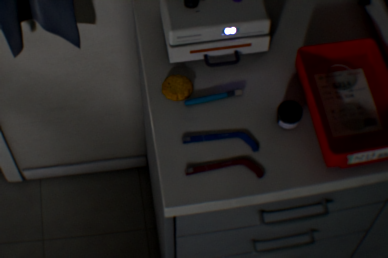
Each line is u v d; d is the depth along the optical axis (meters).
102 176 2.146
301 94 1.209
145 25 1.345
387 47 1.223
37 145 2.010
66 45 1.648
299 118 1.140
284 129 1.165
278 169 1.115
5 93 1.781
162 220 1.345
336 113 1.167
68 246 1.996
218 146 1.155
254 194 1.089
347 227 1.333
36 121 1.904
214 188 1.104
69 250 1.987
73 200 2.097
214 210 1.161
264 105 1.201
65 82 1.769
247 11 1.218
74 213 2.068
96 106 1.873
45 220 2.058
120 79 1.783
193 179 1.118
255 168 1.116
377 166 1.098
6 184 2.150
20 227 2.047
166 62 1.281
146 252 1.965
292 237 1.329
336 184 1.095
